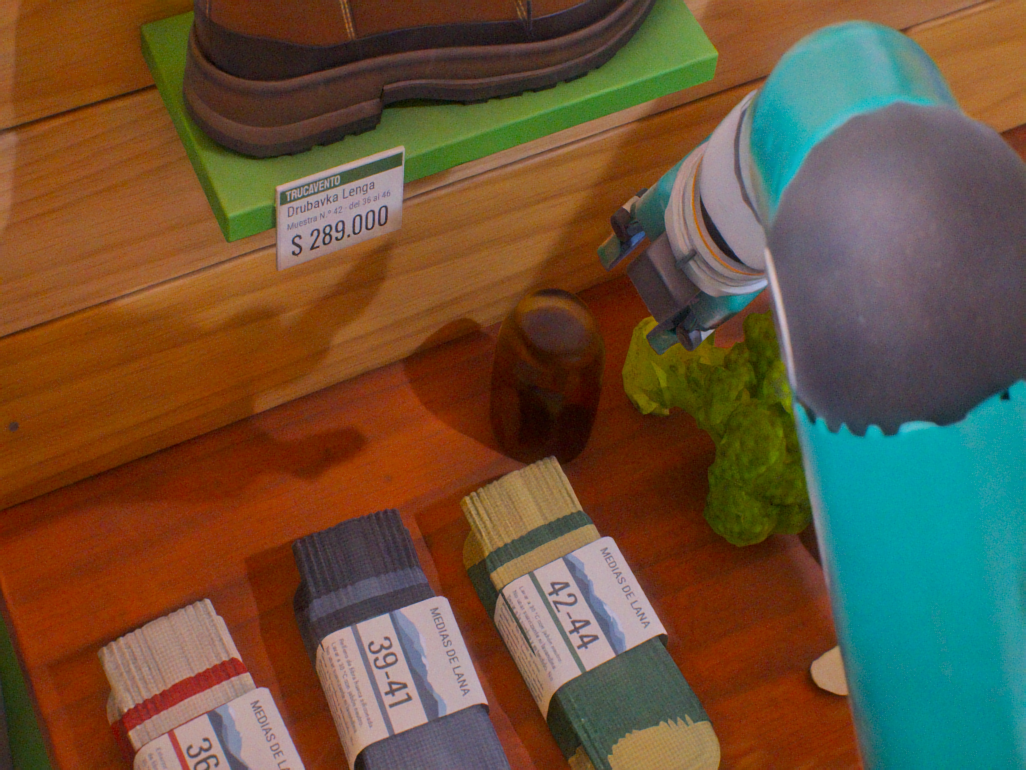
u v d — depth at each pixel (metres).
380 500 1.276
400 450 1.302
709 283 0.955
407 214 1.248
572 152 1.293
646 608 1.204
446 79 1.012
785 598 1.271
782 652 1.246
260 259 1.204
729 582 1.272
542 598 1.197
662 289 0.966
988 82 1.499
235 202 0.969
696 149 0.965
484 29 1.003
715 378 1.224
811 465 0.599
